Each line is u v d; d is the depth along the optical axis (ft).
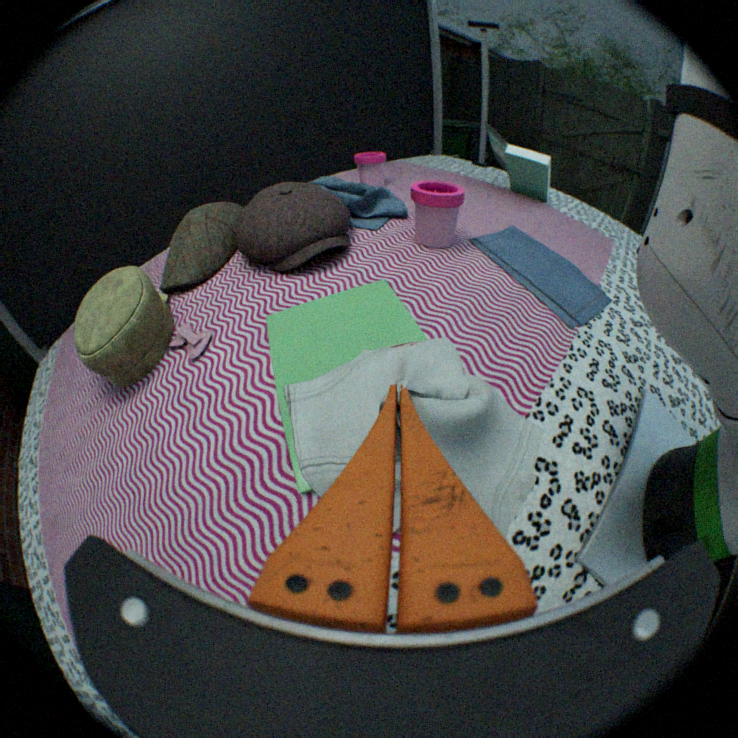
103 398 0.936
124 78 0.585
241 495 0.669
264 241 1.214
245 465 0.729
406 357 0.736
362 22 1.278
